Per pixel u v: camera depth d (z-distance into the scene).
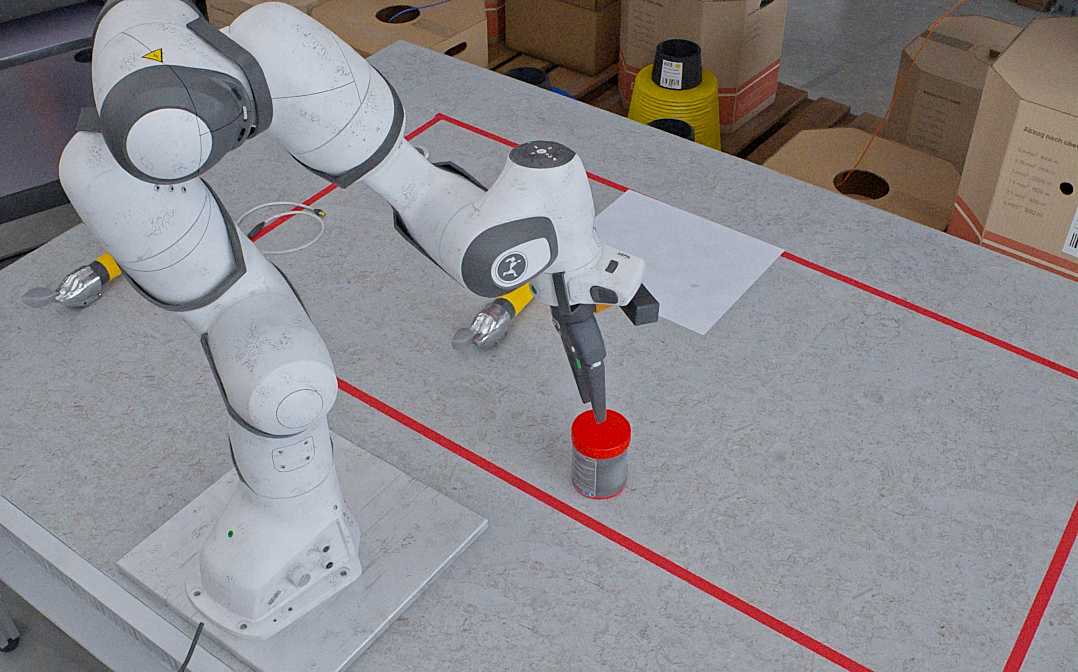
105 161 1.010
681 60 2.885
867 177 2.626
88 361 1.747
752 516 1.519
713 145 3.025
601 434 1.497
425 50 2.490
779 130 3.346
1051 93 1.896
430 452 1.606
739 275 1.900
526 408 1.670
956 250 1.952
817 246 1.960
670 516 1.519
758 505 1.533
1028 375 1.719
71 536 1.493
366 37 2.915
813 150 2.511
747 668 1.346
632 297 1.308
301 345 1.170
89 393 1.695
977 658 1.352
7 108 2.414
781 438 1.624
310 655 1.342
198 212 1.080
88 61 2.562
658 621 1.396
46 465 1.587
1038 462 1.587
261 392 1.147
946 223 2.308
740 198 2.067
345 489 1.535
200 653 1.365
